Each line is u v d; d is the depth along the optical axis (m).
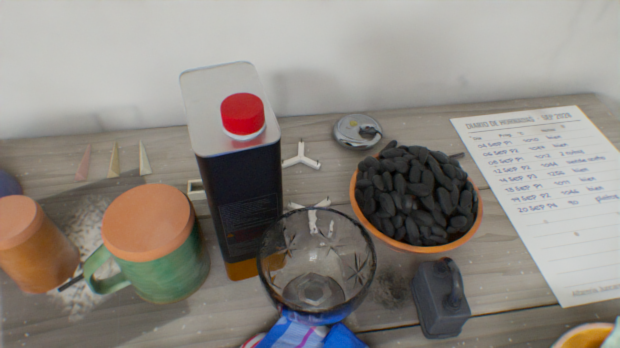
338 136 0.565
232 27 0.501
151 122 0.591
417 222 0.386
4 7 0.445
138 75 0.531
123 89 0.543
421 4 0.514
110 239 0.360
